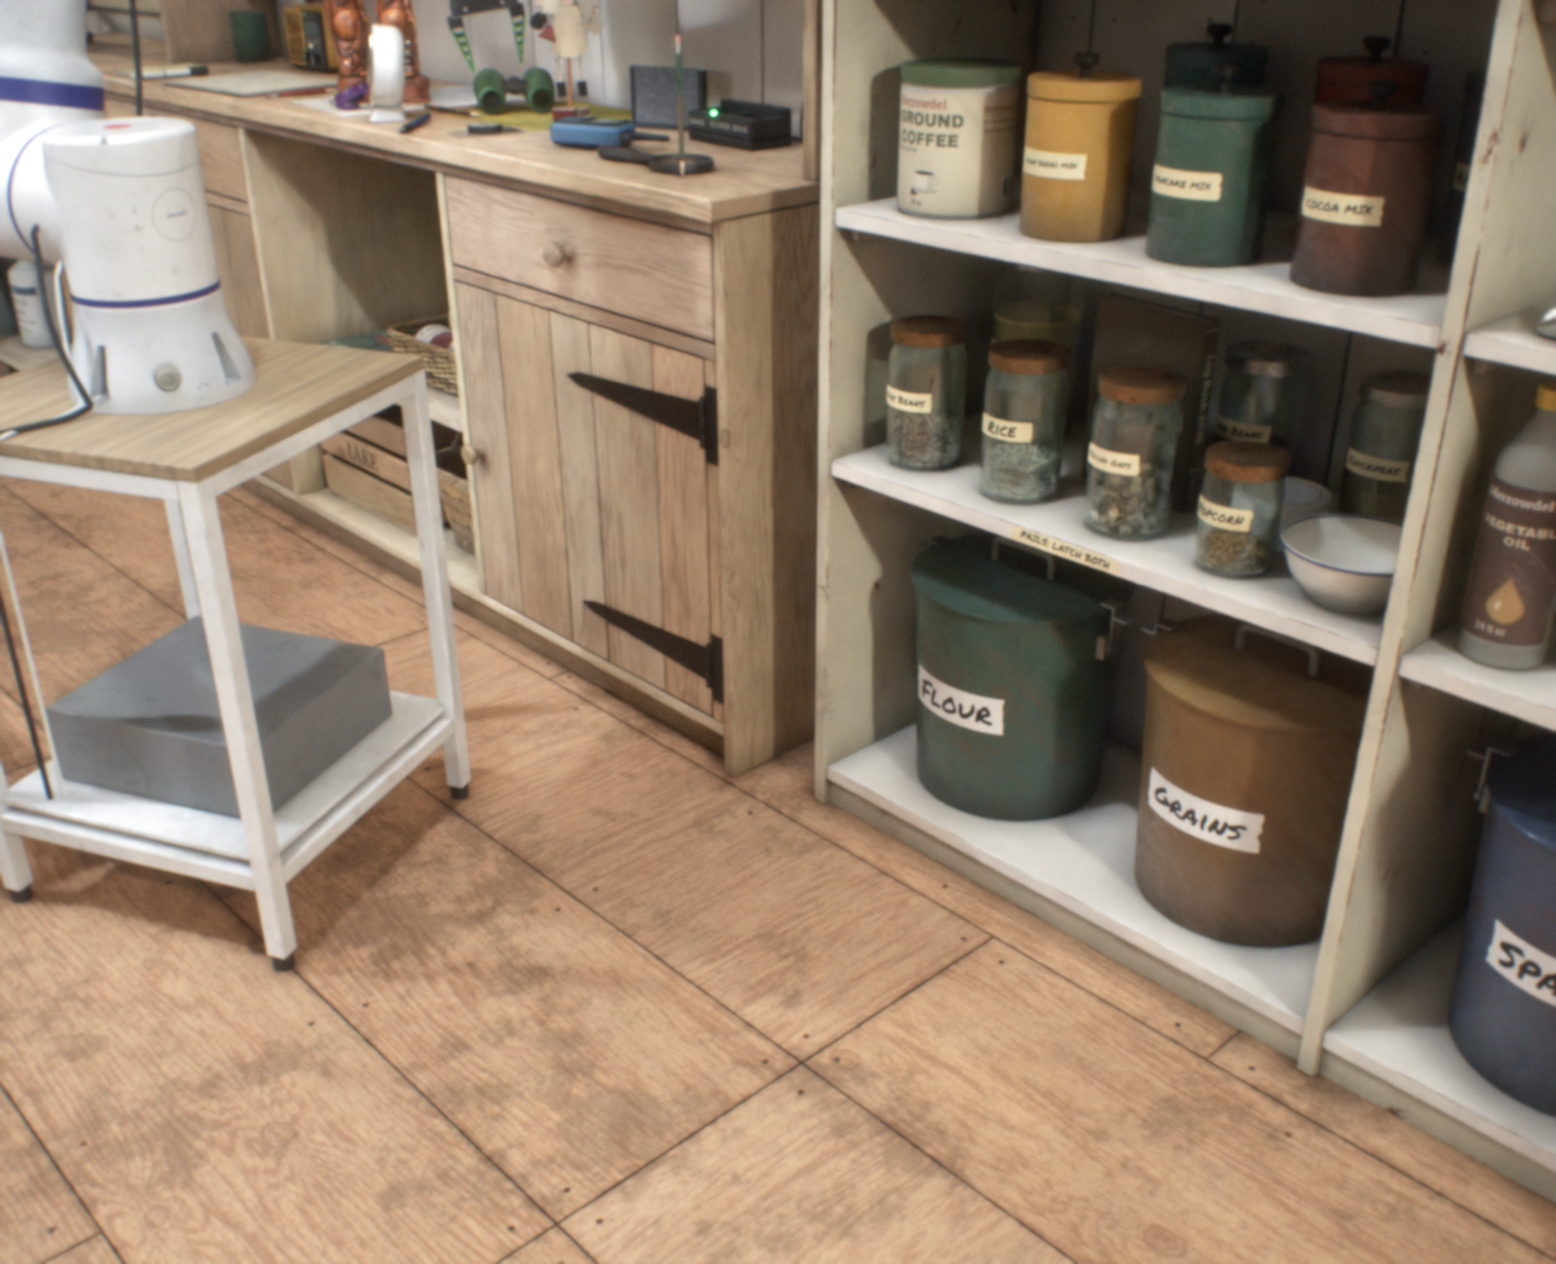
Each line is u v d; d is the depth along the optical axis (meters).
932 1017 1.728
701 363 1.945
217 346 1.718
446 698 2.065
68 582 2.807
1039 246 1.572
